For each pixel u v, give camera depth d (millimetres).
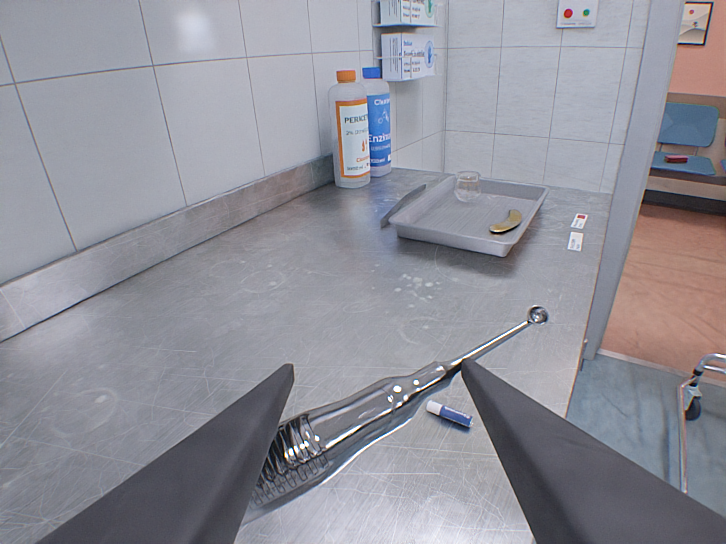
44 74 478
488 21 1345
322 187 997
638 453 1282
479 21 1360
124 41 551
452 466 318
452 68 1483
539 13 1253
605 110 1280
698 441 1293
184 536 73
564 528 74
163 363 447
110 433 361
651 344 1755
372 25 1048
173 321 519
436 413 362
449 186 897
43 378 430
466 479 307
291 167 906
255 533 278
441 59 1458
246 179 815
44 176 509
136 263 637
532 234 696
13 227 491
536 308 182
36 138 490
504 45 1354
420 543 267
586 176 1404
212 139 724
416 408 161
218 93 710
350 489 306
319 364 435
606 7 1148
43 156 502
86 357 461
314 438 148
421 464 322
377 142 1010
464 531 272
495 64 1398
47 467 328
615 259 1462
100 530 73
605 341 1798
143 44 576
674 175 2899
